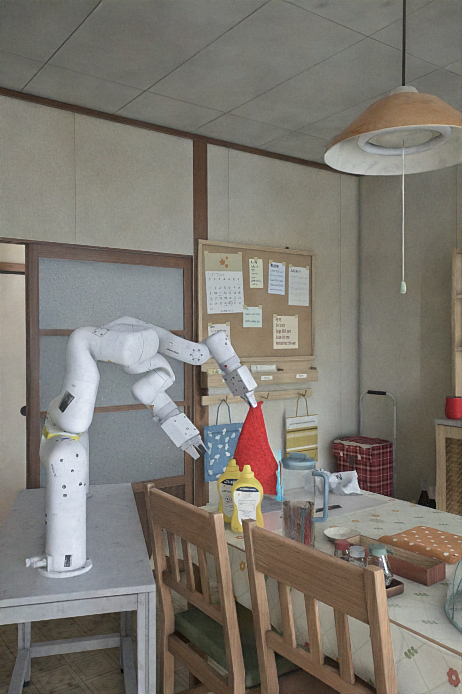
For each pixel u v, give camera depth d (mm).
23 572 1447
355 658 1279
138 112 2997
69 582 1385
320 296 3892
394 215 3856
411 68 2536
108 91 2747
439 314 3593
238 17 2128
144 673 1365
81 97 2815
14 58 2435
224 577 1476
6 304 3921
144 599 1364
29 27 2197
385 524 1835
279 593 1355
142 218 3134
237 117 3067
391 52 2394
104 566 1479
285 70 2541
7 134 2735
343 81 2653
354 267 4078
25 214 2781
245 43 2311
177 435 1844
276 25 2182
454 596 1322
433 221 3623
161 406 1886
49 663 2376
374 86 2709
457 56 2437
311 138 3392
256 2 2036
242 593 1578
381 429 3954
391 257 3877
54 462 1415
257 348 3570
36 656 2227
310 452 3777
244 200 3526
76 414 1442
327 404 3932
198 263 3315
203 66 2500
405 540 1632
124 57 2421
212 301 3378
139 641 1362
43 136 2830
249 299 3533
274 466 2122
